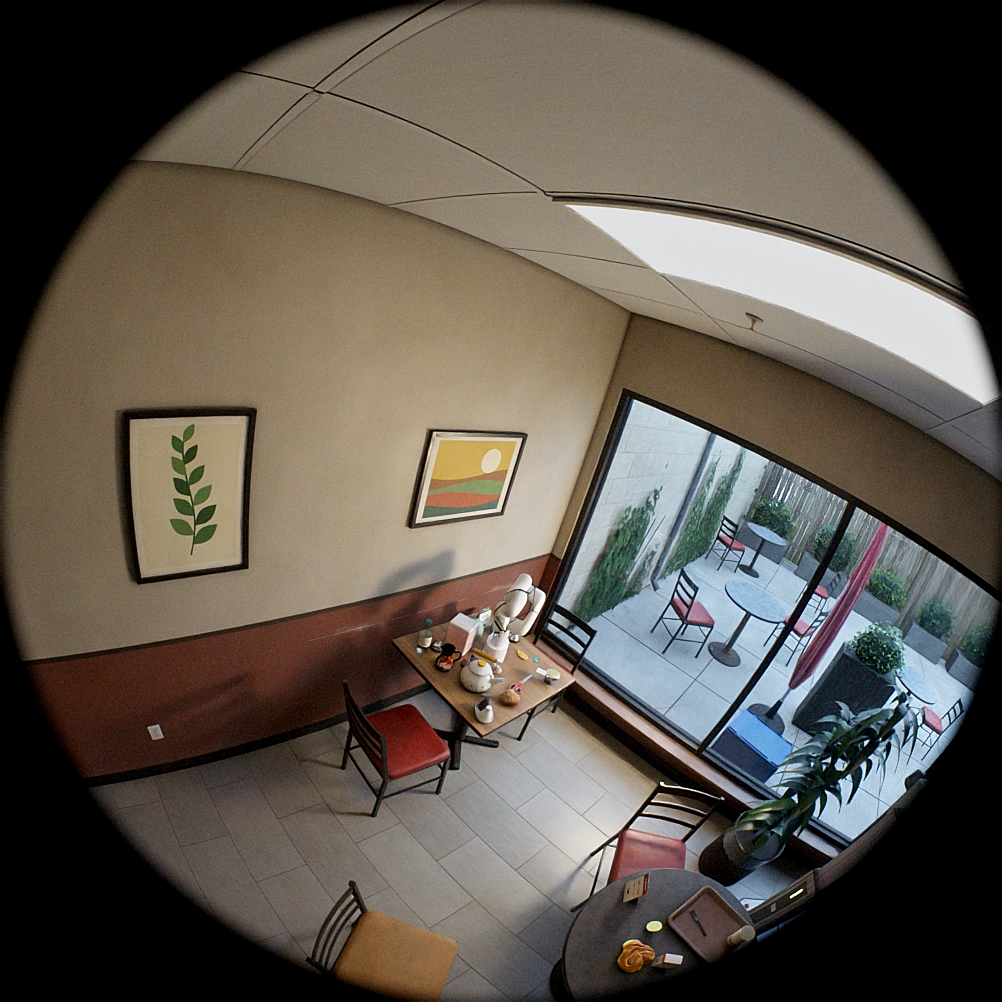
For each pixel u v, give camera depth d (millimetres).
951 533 1429
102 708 1248
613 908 1144
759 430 2218
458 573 2656
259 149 747
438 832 1982
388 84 450
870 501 1788
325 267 1329
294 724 2213
